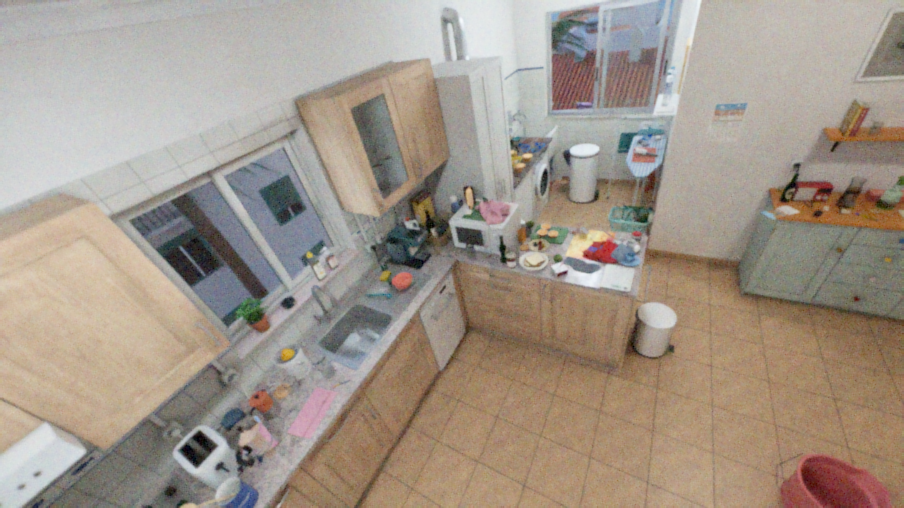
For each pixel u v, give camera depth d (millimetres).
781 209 2431
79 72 1183
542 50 4165
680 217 3140
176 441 1648
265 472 1555
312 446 1619
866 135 2137
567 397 2495
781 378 2332
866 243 2257
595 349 2473
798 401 2203
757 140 2524
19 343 955
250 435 1432
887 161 2267
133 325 1170
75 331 1049
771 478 1921
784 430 2091
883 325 2496
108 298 1102
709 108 2541
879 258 2274
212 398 1761
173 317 1269
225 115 1596
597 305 2193
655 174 4430
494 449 2304
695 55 2394
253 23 1632
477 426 2446
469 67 2472
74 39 1160
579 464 2144
